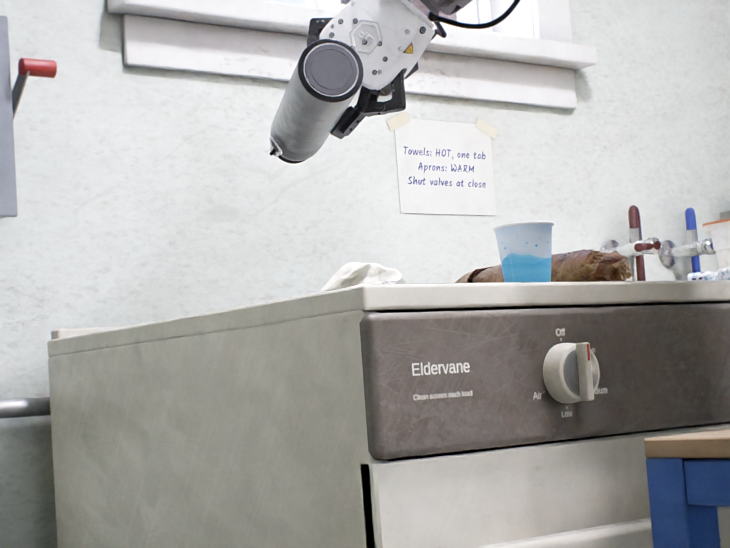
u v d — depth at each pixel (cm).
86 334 156.0
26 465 168.0
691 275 155.0
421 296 116.9
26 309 170.2
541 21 229.8
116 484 150.1
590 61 230.9
